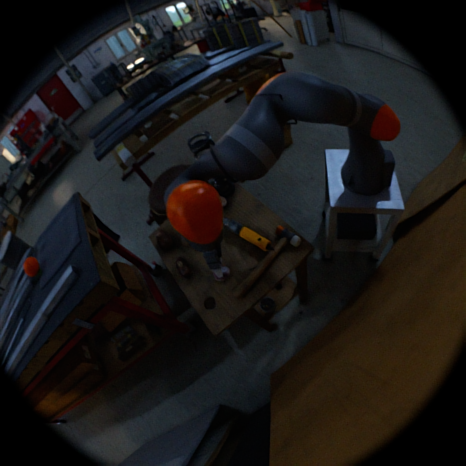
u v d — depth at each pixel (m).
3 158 4.274
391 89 2.137
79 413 1.438
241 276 0.837
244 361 1.375
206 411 1.264
